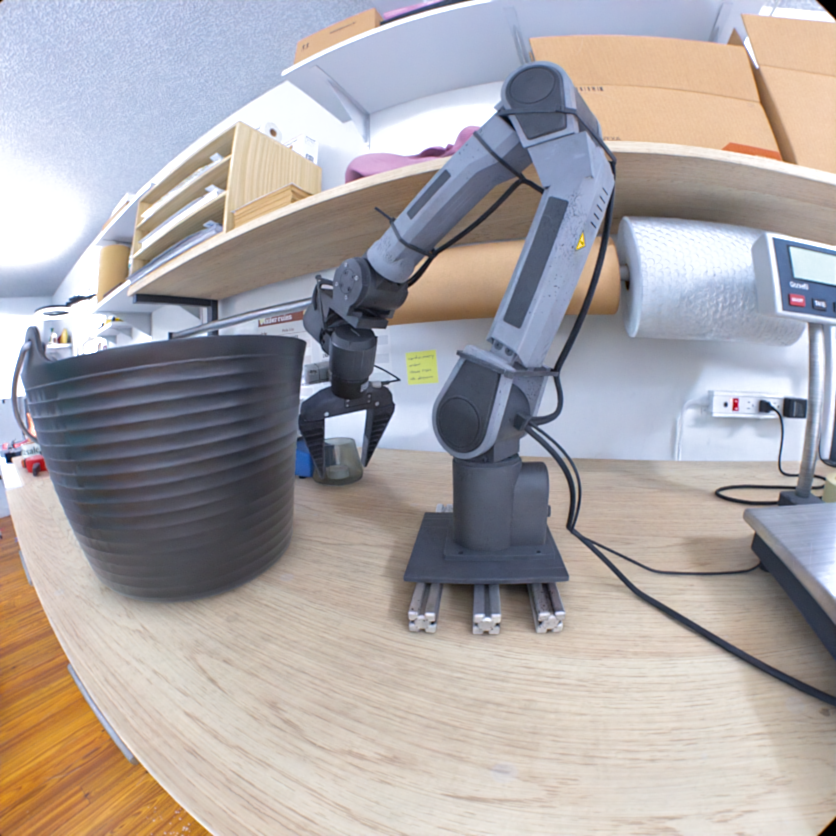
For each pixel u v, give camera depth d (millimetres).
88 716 579
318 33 514
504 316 263
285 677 190
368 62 545
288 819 85
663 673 154
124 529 214
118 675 151
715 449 576
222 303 1077
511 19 384
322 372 502
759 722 81
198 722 136
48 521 365
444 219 312
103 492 202
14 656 638
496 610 233
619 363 646
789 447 485
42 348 167
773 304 243
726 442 563
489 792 104
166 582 238
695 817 52
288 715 157
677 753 92
